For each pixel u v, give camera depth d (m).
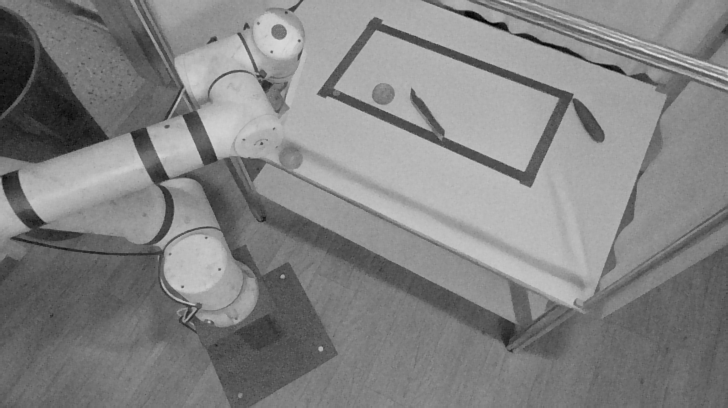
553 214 1.429
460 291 1.838
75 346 2.008
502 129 1.554
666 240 1.047
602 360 1.952
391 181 1.483
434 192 1.465
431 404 1.894
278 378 1.930
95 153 0.836
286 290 2.078
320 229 2.205
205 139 0.878
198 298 1.246
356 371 1.948
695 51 1.435
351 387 1.924
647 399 1.891
